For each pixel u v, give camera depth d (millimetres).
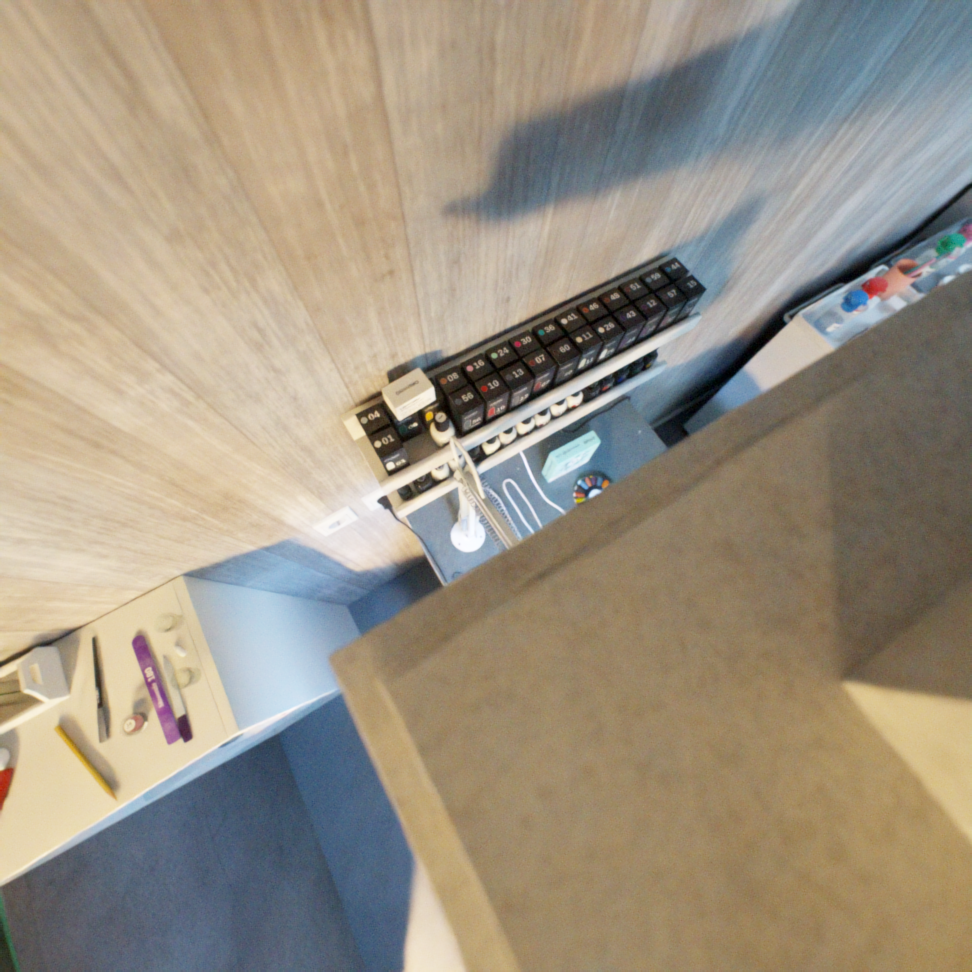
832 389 310
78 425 397
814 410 257
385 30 275
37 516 464
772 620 215
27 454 395
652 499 279
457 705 200
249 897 1092
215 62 248
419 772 228
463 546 1028
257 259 354
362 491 869
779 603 218
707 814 187
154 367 387
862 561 226
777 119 570
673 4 364
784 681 206
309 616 1255
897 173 975
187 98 254
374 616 1734
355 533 1061
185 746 663
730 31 416
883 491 240
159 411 431
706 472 285
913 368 268
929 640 197
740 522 232
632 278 680
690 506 235
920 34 585
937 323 331
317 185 331
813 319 1296
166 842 960
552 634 211
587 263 614
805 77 531
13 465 397
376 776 1548
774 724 200
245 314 391
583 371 698
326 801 1521
